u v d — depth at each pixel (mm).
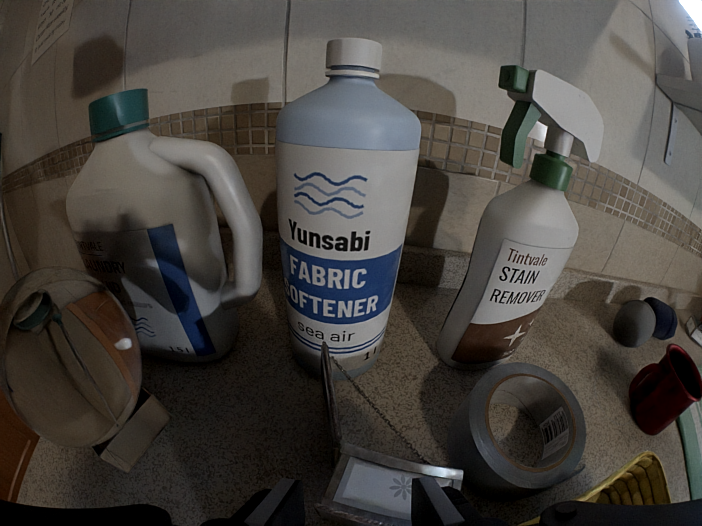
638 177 219
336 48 110
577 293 323
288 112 118
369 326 187
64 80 198
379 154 118
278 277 340
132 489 106
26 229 407
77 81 207
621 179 230
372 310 179
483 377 178
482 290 188
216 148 148
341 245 143
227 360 228
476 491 134
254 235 179
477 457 131
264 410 192
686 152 156
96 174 116
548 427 161
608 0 89
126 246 140
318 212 134
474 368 230
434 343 264
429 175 281
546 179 143
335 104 109
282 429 180
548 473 106
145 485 114
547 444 152
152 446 143
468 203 292
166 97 244
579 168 241
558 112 113
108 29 167
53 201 343
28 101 196
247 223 172
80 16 130
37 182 316
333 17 193
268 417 187
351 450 103
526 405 188
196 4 174
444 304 316
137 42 192
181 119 262
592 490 71
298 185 131
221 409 186
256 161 290
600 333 270
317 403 203
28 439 340
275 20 195
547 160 138
